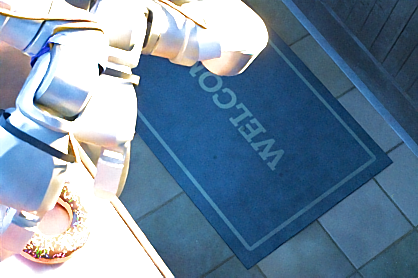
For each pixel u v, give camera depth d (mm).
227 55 911
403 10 1921
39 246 906
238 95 2129
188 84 2122
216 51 884
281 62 2192
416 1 1862
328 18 2176
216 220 1968
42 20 714
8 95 1057
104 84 805
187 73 2136
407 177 2099
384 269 1979
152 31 861
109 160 826
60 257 911
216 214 1975
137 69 2121
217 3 915
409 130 2131
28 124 715
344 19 2132
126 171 1378
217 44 880
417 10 1880
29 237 767
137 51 821
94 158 1301
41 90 704
